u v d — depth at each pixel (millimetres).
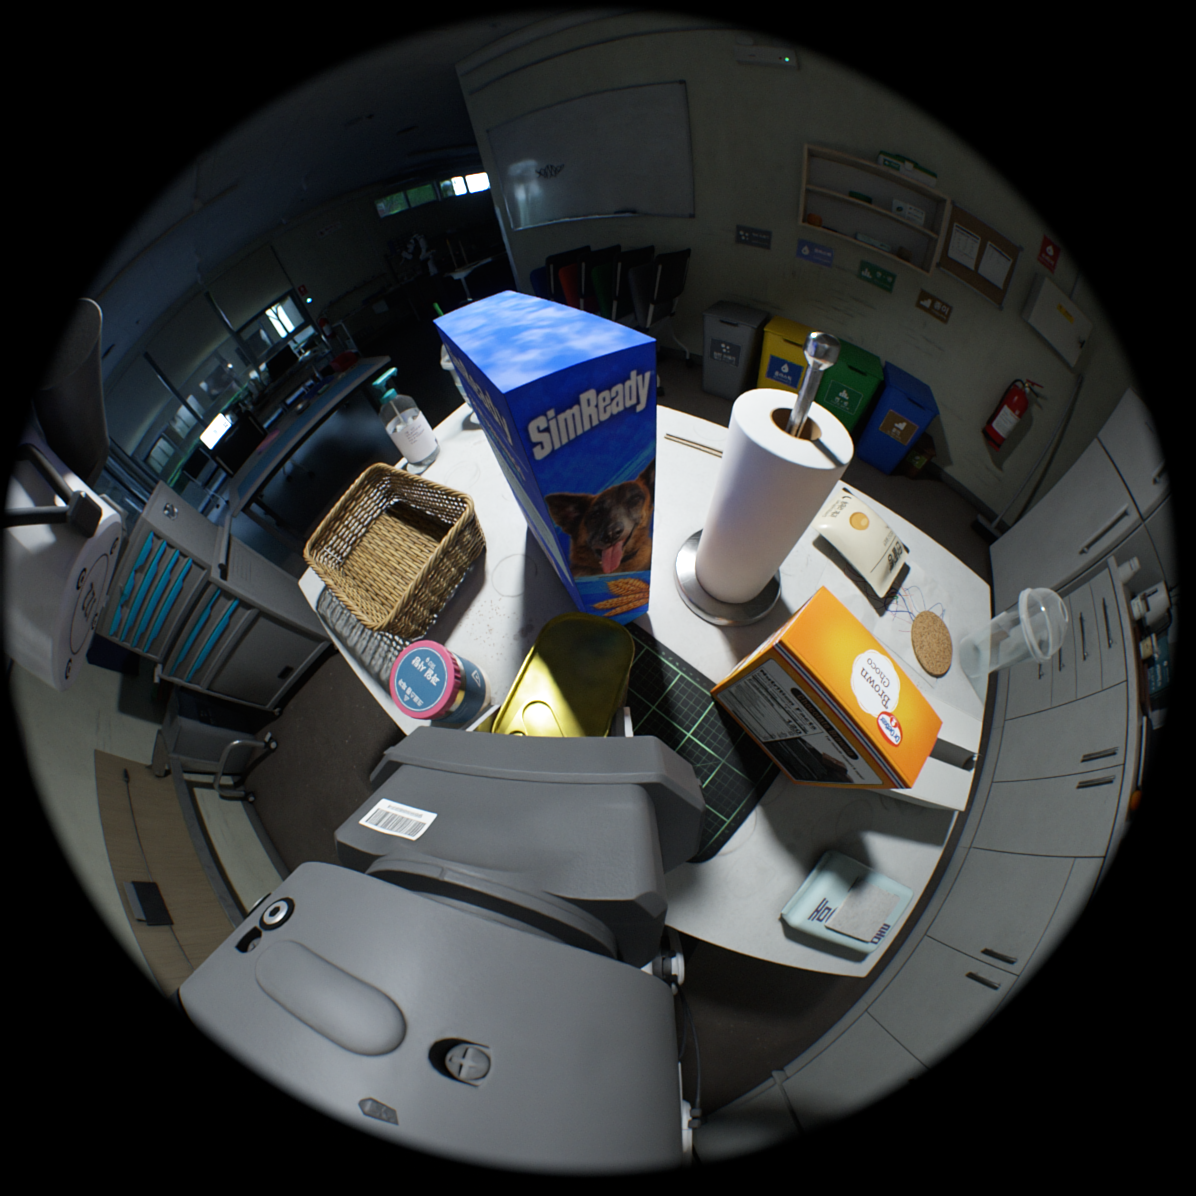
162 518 421
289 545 1136
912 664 304
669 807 82
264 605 842
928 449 1059
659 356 1898
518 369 114
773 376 1338
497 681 380
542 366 112
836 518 369
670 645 373
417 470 579
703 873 255
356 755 1050
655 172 753
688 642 371
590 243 1376
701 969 570
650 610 394
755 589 335
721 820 277
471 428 612
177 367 1143
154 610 462
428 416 2002
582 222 1236
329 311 2668
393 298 3033
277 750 1074
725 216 870
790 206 633
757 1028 341
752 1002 435
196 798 598
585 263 1197
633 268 1116
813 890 195
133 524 1026
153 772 381
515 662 388
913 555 368
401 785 77
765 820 270
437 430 633
